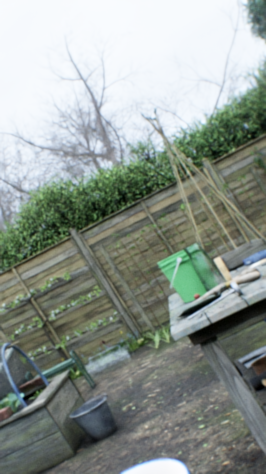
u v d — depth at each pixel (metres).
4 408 3.880
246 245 2.843
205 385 3.954
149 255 7.401
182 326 1.636
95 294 7.437
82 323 7.608
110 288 7.480
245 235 7.247
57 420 3.896
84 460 3.612
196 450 2.828
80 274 7.514
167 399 4.083
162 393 4.324
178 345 6.087
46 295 7.596
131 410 4.302
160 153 8.445
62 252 7.502
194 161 8.480
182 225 7.319
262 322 4.030
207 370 4.349
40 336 7.682
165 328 7.507
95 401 4.099
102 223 7.405
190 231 7.319
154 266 7.419
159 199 7.295
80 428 4.263
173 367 5.095
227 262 2.579
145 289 7.468
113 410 4.582
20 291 7.621
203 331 1.746
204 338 1.749
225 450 2.653
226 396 3.458
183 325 1.646
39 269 7.554
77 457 3.747
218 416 3.158
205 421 3.183
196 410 3.477
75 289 7.551
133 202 8.015
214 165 7.162
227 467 2.451
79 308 7.585
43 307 7.619
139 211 7.335
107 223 7.397
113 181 8.293
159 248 7.380
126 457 3.269
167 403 3.962
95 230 7.422
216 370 1.721
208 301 1.793
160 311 7.494
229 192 7.191
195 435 3.048
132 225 7.374
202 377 4.206
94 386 6.083
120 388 5.328
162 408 3.914
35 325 7.541
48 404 3.912
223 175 7.187
